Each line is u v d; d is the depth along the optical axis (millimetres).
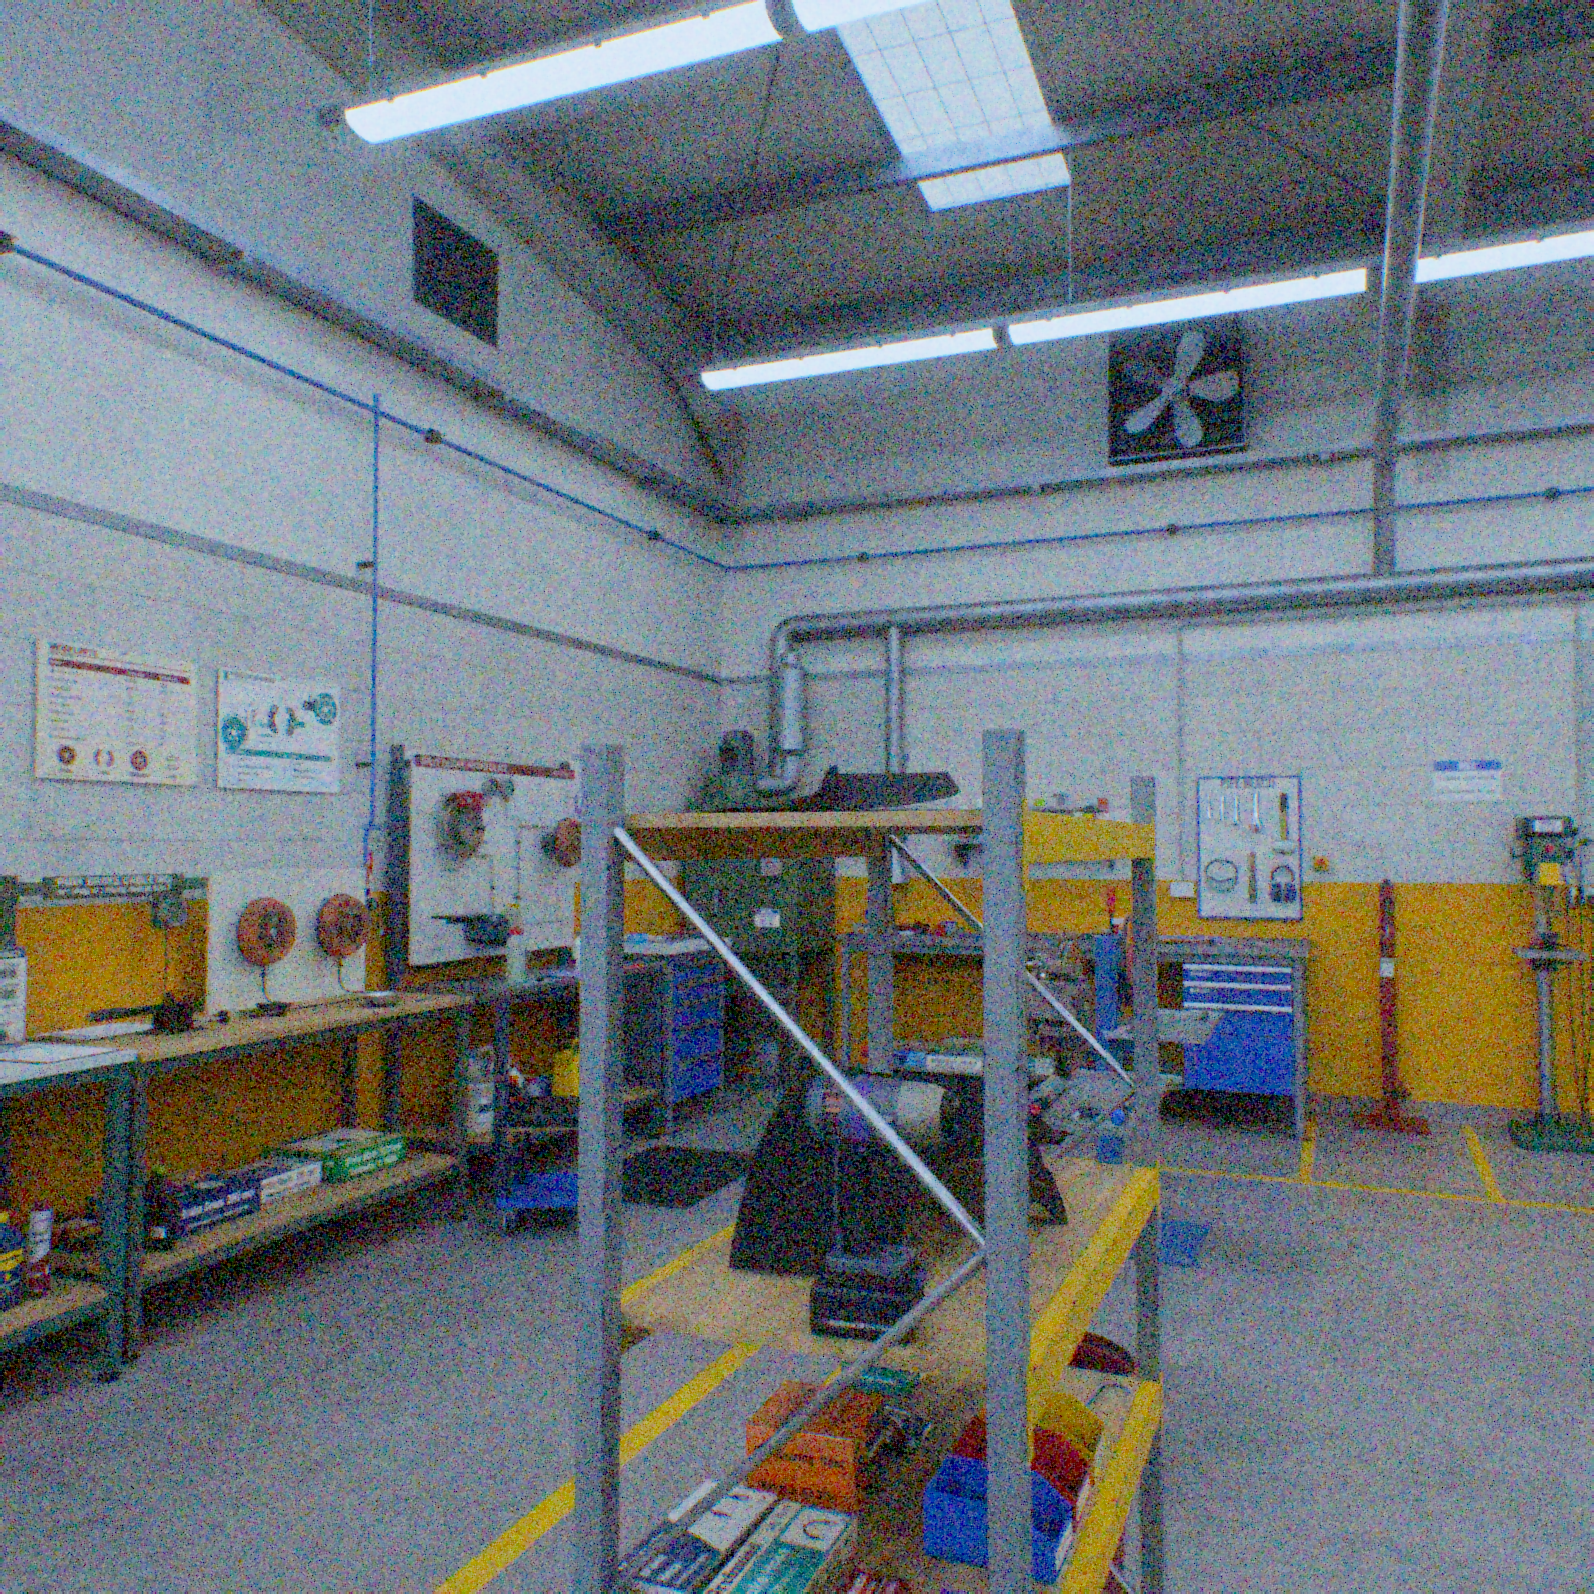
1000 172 6428
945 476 7821
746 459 8332
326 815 5109
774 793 7619
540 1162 5791
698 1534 1593
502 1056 5131
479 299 6050
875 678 7947
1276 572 7087
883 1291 1402
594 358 6980
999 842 1304
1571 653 6548
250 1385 3421
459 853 5534
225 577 4672
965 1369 1340
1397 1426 3190
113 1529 2716
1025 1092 1314
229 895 4488
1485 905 6652
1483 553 6711
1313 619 7008
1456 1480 2925
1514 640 6641
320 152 5145
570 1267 4353
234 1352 3643
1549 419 6471
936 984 7733
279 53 4961
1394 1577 2539
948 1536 1613
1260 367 7157
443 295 5805
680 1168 5656
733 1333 1441
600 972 1474
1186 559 7270
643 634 7419
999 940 1300
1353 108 5866
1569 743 6537
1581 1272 4353
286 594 4936
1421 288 6503
